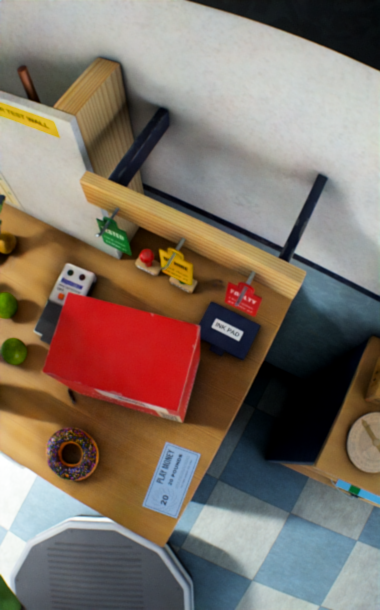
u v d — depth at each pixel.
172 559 1.366
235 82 0.557
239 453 1.706
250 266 0.600
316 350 1.323
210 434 0.903
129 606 1.289
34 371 0.941
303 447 1.154
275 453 1.544
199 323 0.954
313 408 1.302
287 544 1.590
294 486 1.663
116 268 1.012
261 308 0.983
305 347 1.347
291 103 0.543
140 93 0.668
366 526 1.602
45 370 0.691
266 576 1.549
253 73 0.527
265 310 0.982
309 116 0.548
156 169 0.860
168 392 0.682
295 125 0.577
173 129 0.718
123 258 1.019
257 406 1.762
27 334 0.966
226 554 1.581
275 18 0.428
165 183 0.893
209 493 1.658
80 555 1.345
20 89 0.808
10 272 1.010
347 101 0.492
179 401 0.678
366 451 0.930
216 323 0.953
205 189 0.841
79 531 1.372
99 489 0.867
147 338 0.707
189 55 0.547
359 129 0.523
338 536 1.594
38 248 1.028
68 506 1.636
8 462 1.685
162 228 0.630
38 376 0.938
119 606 1.287
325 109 0.523
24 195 0.946
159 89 0.640
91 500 0.860
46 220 1.028
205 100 0.617
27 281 1.003
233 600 1.519
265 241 0.905
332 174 0.627
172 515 0.851
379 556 1.558
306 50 0.454
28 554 1.339
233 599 1.520
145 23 0.524
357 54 0.419
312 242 0.819
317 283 0.951
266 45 0.475
